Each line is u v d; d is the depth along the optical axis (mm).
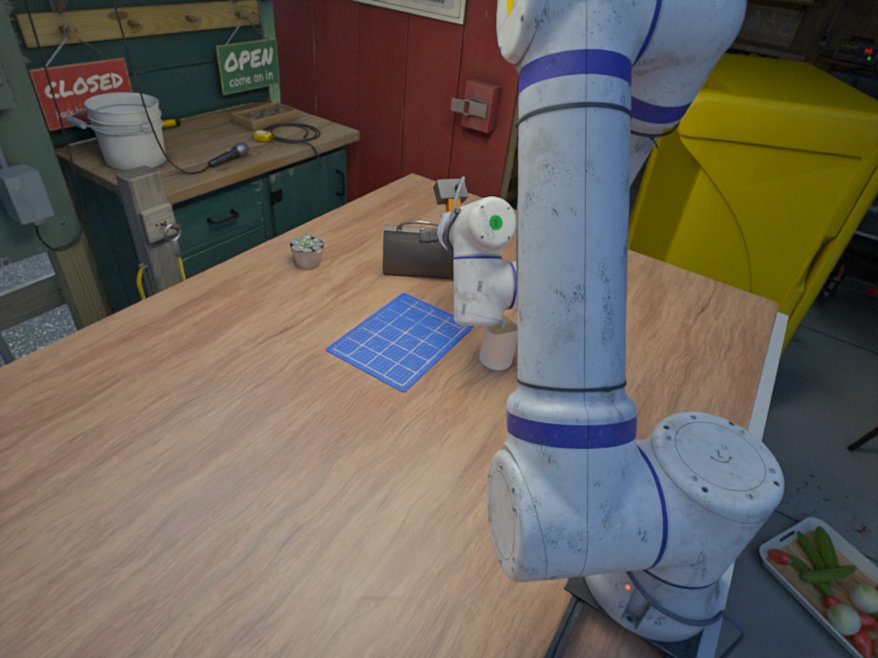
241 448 988
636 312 1463
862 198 1807
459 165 2263
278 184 2075
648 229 2482
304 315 1314
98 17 1788
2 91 1510
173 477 927
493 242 1045
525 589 831
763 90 1790
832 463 2275
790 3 4622
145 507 878
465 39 1996
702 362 1318
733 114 1719
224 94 2227
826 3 4498
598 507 613
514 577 637
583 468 608
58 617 738
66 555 805
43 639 716
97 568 795
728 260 2044
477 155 2194
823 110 1678
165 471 934
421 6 2018
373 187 2588
